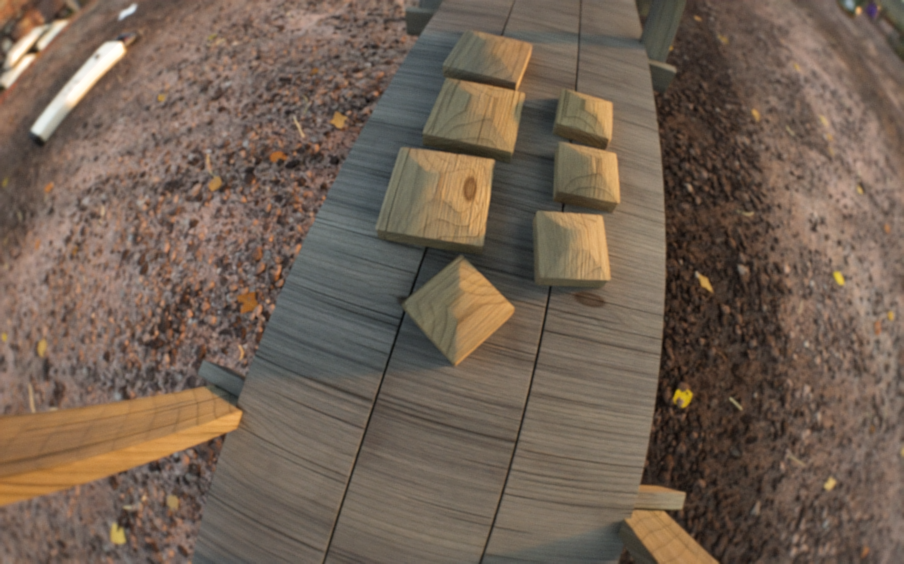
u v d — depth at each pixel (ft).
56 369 1.752
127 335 1.971
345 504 0.973
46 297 2.042
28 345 1.794
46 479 0.309
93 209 2.476
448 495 1.003
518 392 1.171
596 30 2.221
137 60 3.655
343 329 1.268
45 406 1.588
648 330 1.266
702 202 2.579
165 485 1.527
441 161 1.500
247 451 1.033
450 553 0.901
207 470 1.625
